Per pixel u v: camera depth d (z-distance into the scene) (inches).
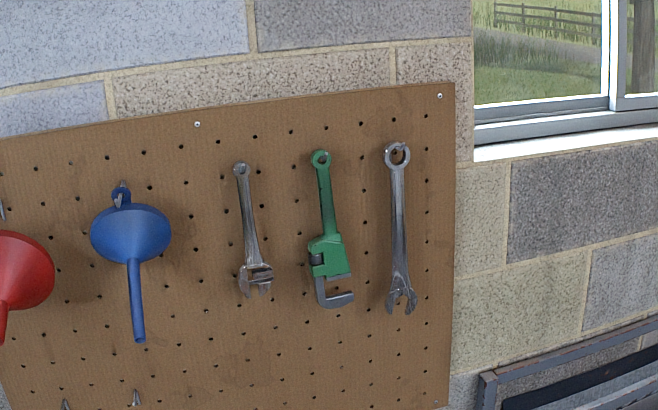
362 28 33.41
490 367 44.02
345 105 33.43
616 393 38.93
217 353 36.13
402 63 34.72
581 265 43.47
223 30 31.45
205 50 31.53
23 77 29.22
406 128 34.84
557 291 43.56
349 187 35.03
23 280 27.65
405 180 35.86
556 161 39.82
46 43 29.05
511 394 45.75
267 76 32.87
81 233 31.62
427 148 35.69
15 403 33.54
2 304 26.55
